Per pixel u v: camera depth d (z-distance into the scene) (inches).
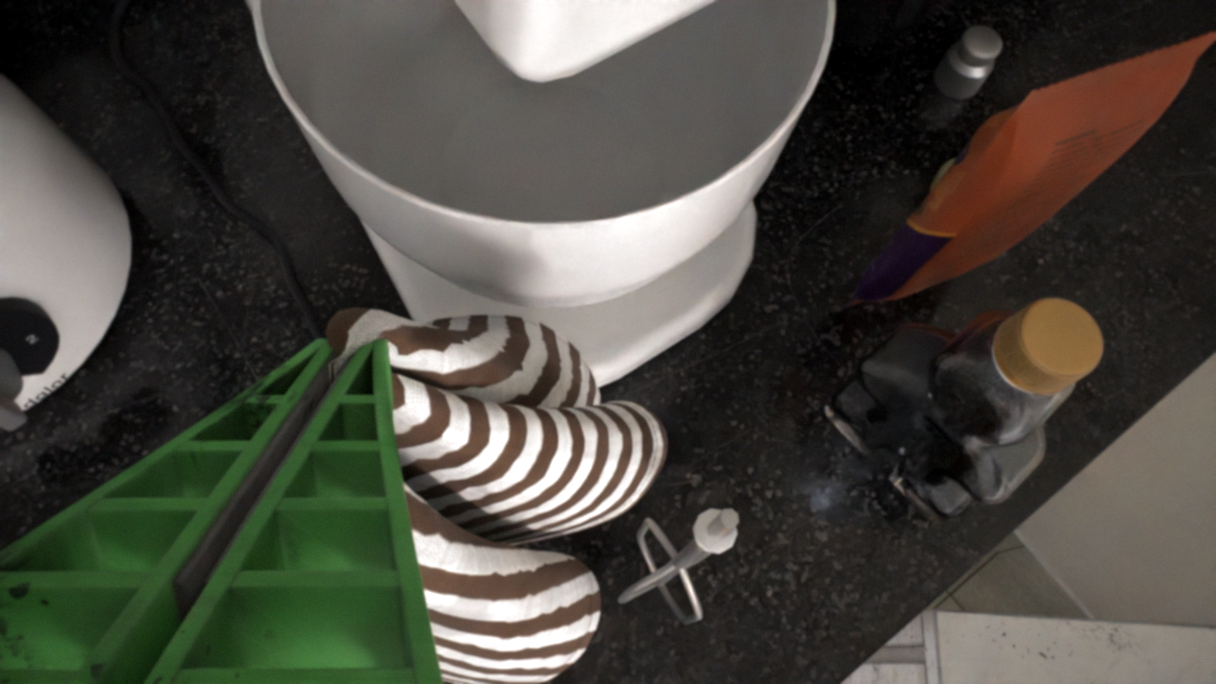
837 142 19.81
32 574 3.65
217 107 19.42
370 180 10.89
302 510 4.11
